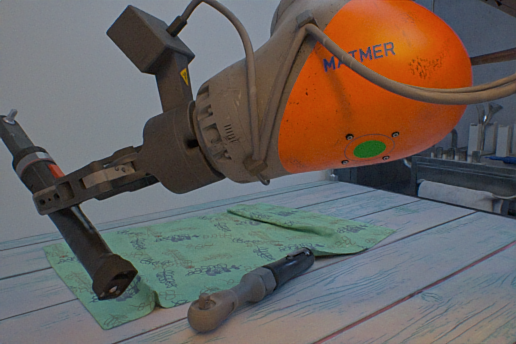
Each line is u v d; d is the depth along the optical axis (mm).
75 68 846
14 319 530
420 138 301
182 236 818
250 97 295
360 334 486
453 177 1538
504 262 675
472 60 313
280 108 296
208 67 1022
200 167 341
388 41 270
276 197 1112
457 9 1963
